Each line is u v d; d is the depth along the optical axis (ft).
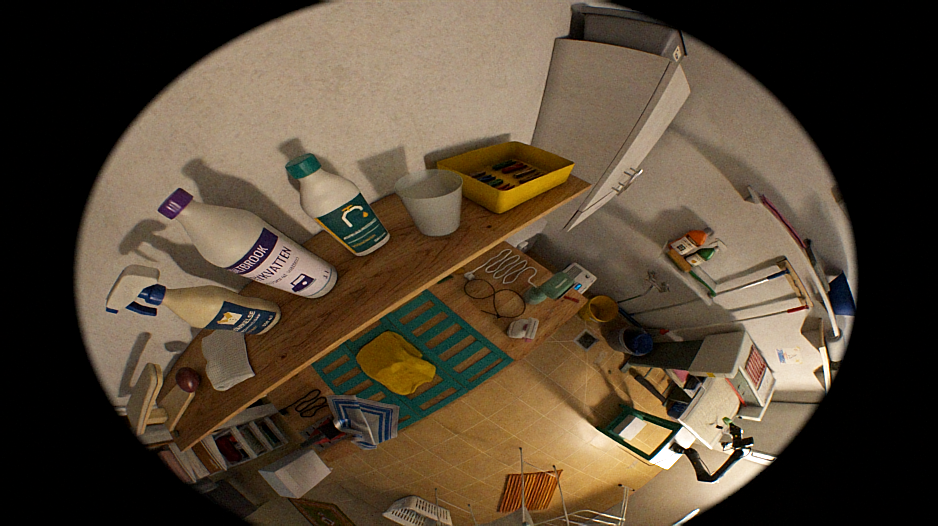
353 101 0.522
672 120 1.089
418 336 2.500
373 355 2.275
